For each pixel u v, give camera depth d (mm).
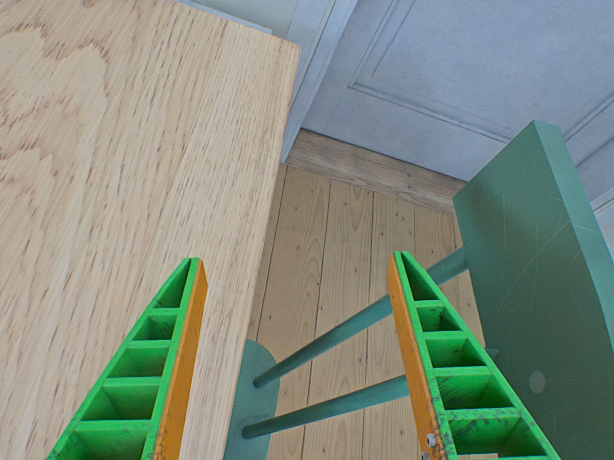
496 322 260
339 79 1251
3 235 271
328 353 1093
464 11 1059
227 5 942
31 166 299
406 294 134
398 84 1252
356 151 1453
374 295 1214
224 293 298
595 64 1130
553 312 223
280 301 1120
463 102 1277
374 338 1151
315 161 1377
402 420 1068
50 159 306
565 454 196
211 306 291
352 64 1206
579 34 1070
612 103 1211
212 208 326
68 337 255
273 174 359
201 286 146
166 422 105
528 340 235
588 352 199
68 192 298
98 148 321
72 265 276
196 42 406
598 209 1345
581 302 208
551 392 212
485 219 282
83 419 106
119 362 118
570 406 200
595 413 188
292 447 962
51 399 238
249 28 438
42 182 296
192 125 358
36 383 239
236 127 371
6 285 258
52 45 354
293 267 1179
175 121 355
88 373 250
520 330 242
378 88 1279
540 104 1252
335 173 1378
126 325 269
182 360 121
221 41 416
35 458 223
